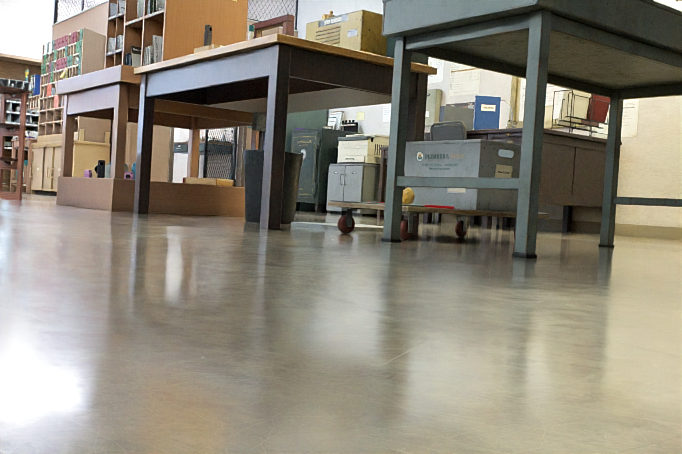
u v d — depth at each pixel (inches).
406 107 108.38
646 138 247.50
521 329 33.93
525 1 88.30
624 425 19.09
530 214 89.59
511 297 46.62
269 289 43.06
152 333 27.54
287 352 25.61
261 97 159.04
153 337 26.79
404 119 108.28
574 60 117.02
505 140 235.65
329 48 132.05
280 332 29.38
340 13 376.63
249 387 20.58
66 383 19.82
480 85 303.80
